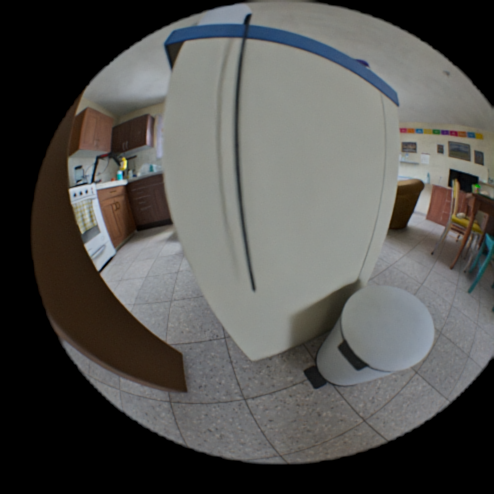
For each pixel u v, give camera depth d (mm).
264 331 287
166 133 88
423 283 655
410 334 149
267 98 109
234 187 142
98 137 487
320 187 185
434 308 447
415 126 1727
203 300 661
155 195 1549
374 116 167
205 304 637
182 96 74
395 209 1420
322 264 255
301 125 138
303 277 248
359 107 150
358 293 299
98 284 131
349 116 152
